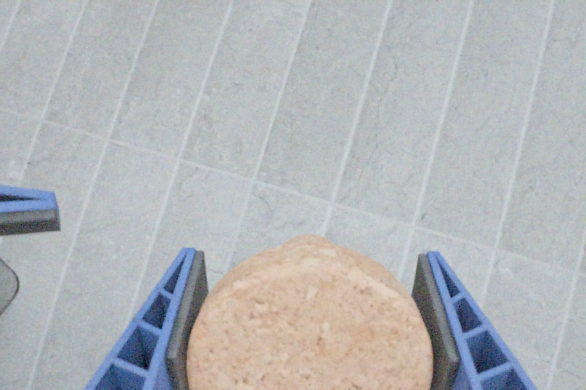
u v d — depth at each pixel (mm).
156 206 401
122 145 409
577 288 372
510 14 403
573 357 365
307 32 412
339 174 395
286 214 393
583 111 389
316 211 392
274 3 417
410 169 392
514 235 380
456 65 400
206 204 398
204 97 410
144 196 402
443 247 382
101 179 407
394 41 406
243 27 416
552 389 363
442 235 383
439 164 391
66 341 391
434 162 391
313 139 400
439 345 98
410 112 397
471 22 404
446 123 394
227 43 415
